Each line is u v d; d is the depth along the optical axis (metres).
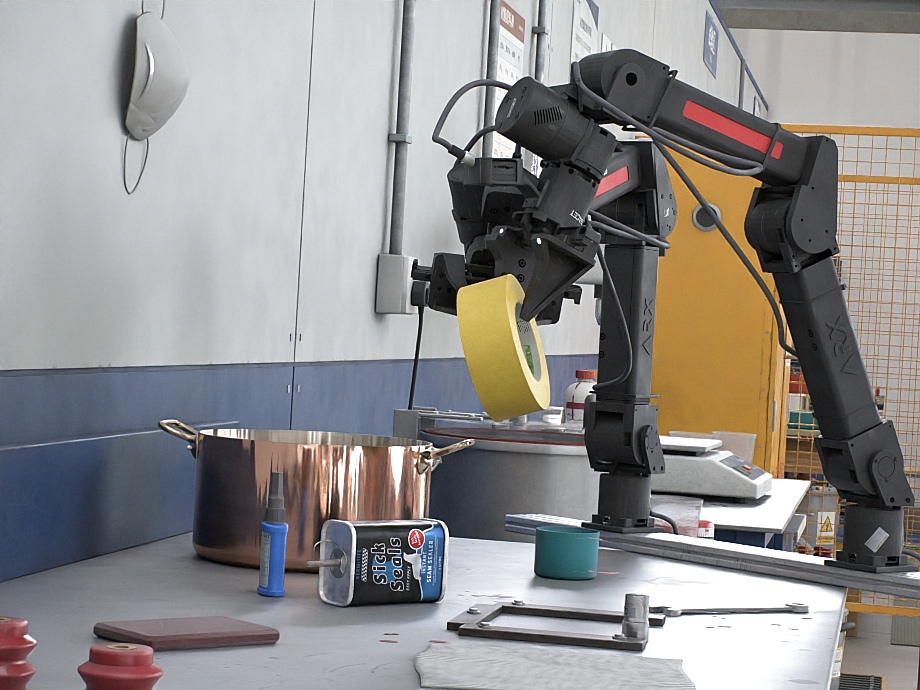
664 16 7.207
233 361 2.709
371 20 3.300
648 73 2.135
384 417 3.540
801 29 12.817
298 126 2.937
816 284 2.235
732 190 6.430
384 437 2.353
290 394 2.976
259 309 2.807
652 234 2.550
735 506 4.089
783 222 2.212
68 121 2.129
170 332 2.466
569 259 2.093
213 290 2.613
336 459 2.140
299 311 2.996
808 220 2.208
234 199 2.674
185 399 2.533
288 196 2.909
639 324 2.540
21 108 2.014
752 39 12.875
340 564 1.924
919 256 12.689
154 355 2.417
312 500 2.137
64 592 1.909
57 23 2.087
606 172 2.450
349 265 3.255
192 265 2.529
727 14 12.899
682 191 6.458
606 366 2.555
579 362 5.719
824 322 2.241
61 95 2.108
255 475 2.148
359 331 3.340
